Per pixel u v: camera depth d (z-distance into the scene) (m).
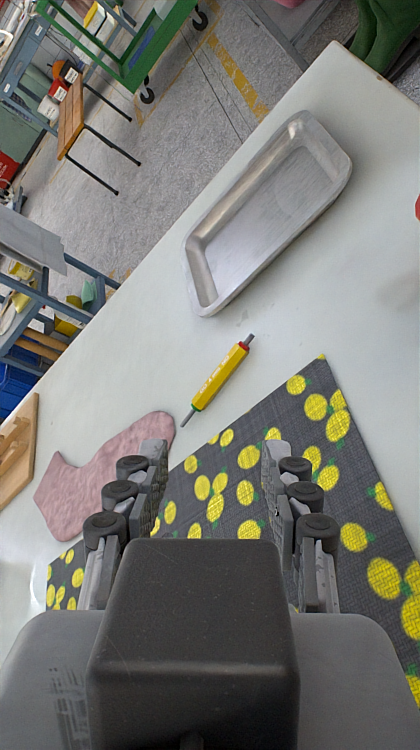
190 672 0.070
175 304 0.495
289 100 0.476
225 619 0.080
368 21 1.653
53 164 5.018
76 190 3.987
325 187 0.382
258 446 0.335
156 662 0.072
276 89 2.141
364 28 1.667
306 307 0.353
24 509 0.584
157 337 0.498
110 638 0.076
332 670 0.095
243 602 0.083
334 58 0.444
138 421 0.454
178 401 0.429
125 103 3.851
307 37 1.821
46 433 0.618
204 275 0.461
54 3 3.203
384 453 0.267
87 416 0.550
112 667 0.071
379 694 0.090
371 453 0.272
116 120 3.864
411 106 0.349
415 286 0.291
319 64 0.459
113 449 0.465
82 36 4.160
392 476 0.258
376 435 0.274
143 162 3.055
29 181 5.656
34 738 0.082
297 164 0.421
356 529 0.260
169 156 2.774
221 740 0.072
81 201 3.762
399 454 0.260
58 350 2.528
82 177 3.996
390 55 1.592
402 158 0.337
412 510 0.244
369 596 0.242
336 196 0.363
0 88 4.293
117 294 0.612
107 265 2.869
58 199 4.324
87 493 0.473
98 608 0.135
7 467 0.645
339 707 0.087
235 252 0.443
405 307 0.291
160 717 0.071
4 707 0.088
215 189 0.522
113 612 0.081
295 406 0.323
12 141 5.953
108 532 0.165
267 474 0.224
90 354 0.606
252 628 0.078
